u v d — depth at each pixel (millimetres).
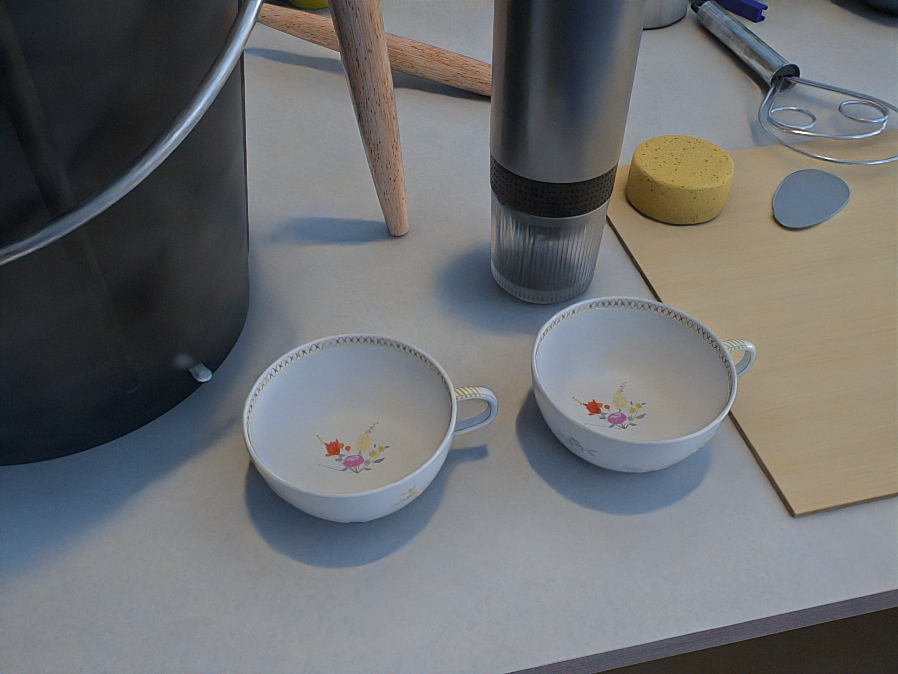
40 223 279
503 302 459
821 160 544
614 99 366
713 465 376
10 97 241
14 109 245
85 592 330
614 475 372
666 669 867
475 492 365
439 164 566
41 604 326
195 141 320
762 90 644
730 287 462
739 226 505
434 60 625
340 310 455
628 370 408
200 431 391
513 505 360
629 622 320
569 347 401
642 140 588
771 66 632
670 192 490
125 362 353
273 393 366
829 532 350
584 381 404
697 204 493
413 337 439
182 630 318
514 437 388
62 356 329
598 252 493
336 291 467
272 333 441
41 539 348
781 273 471
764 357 421
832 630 899
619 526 352
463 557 341
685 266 476
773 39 713
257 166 564
